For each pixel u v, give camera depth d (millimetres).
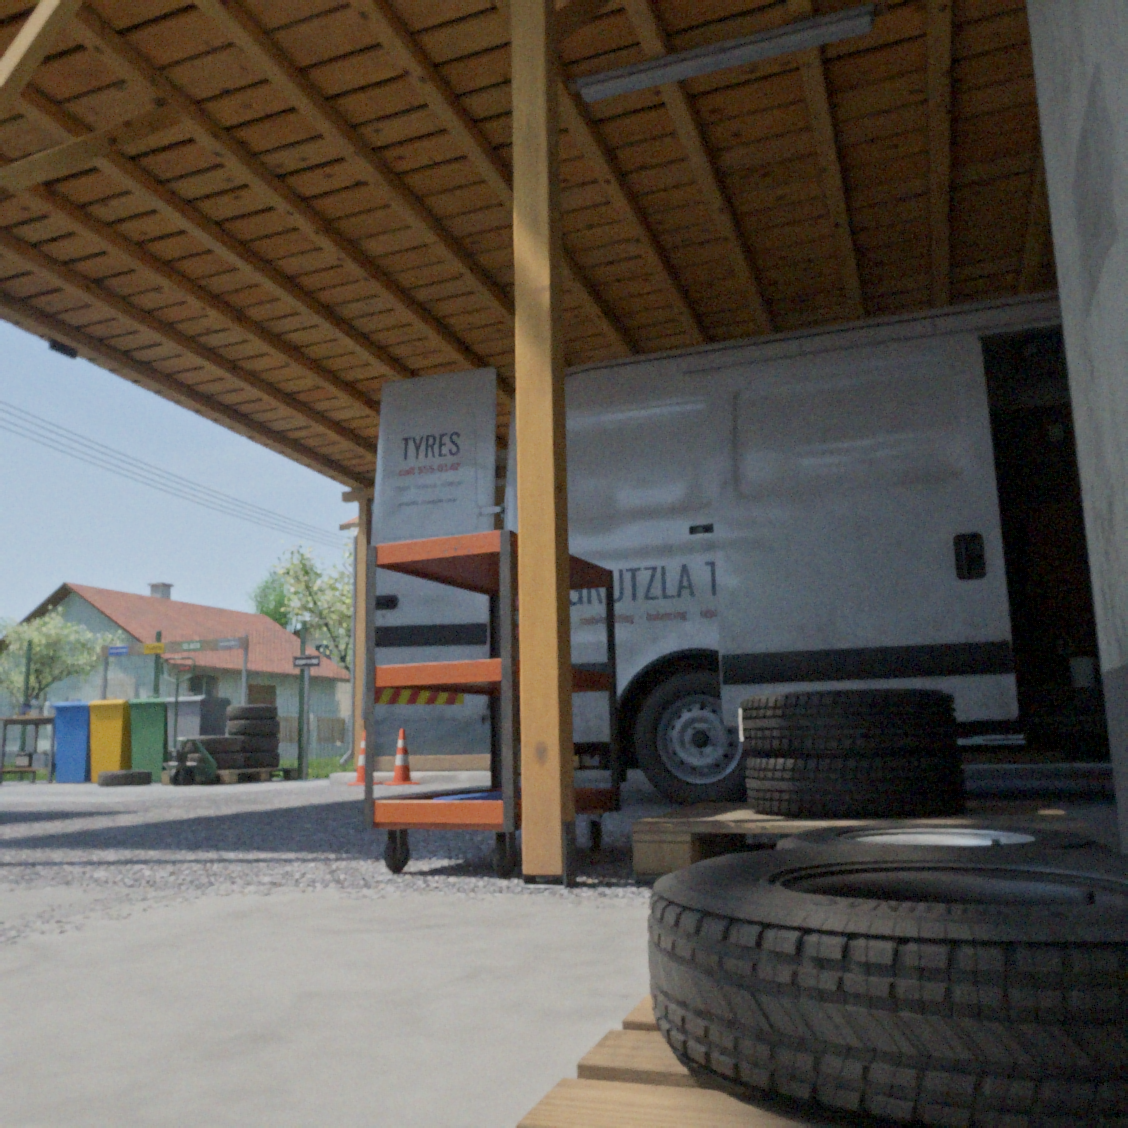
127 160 5058
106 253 5968
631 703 5360
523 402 2611
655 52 4314
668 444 5393
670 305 6824
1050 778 7539
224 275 6235
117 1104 984
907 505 4757
